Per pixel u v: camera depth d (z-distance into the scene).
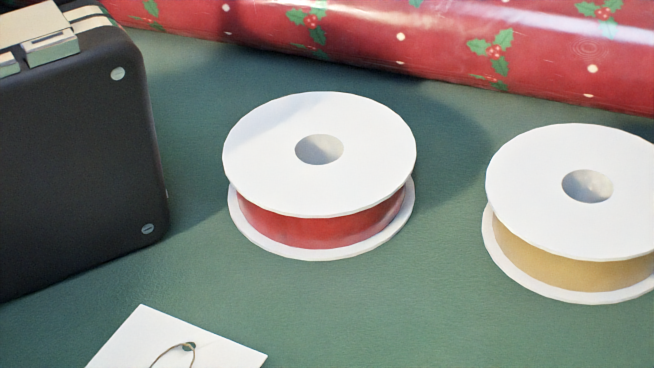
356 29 0.441
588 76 0.417
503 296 0.369
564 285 0.365
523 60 0.423
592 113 0.442
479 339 0.355
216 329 0.362
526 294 0.369
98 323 0.366
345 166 0.387
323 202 0.374
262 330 0.361
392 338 0.357
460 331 0.358
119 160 0.361
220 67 0.475
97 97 0.342
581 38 0.414
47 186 0.352
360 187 0.379
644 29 0.408
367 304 0.368
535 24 0.419
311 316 0.365
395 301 0.369
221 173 0.422
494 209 0.369
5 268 0.363
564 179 0.381
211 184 0.417
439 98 0.453
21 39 0.333
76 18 0.347
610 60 0.412
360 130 0.402
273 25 0.453
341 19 0.441
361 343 0.355
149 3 0.468
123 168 0.363
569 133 0.397
